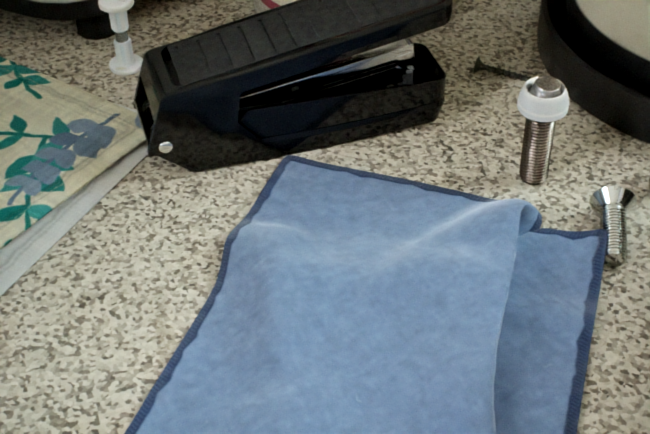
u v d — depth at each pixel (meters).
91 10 0.528
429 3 0.446
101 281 0.417
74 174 0.459
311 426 0.355
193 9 0.566
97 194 0.454
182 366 0.383
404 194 0.451
